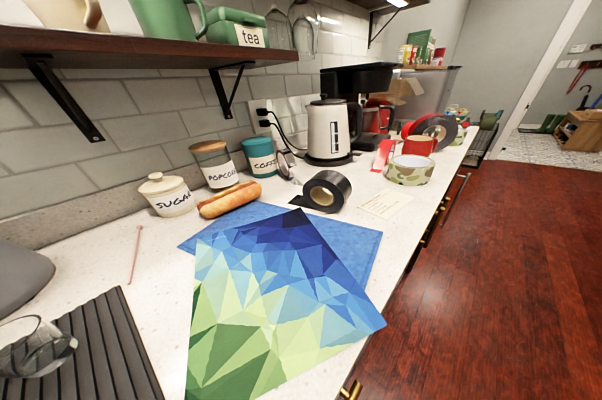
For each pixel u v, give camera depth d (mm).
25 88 312
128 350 212
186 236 381
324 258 305
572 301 992
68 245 380
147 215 457
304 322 226
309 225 379
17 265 272
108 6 344
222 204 413
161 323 238
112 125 400
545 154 2686
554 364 787
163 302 262
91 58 267
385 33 1064
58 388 185
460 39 2242
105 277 306
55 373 195
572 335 867
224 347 211
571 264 1177
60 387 188
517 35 1985
